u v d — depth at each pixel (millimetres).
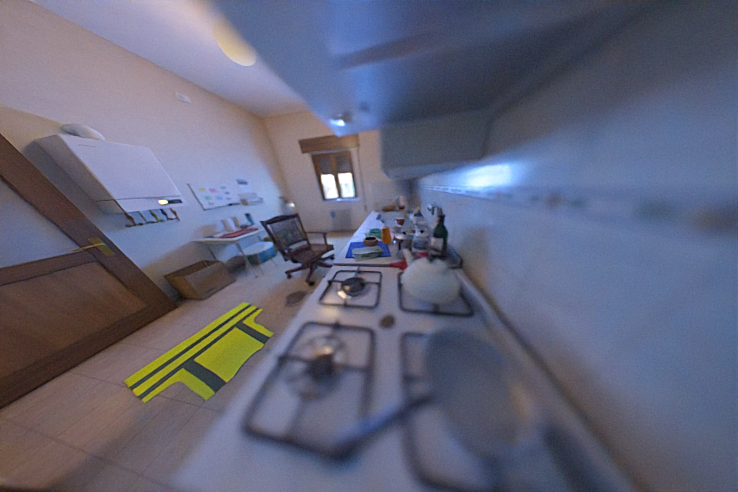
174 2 1076
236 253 2254
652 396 169
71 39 1140
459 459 210
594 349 217
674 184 150
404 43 177
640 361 176
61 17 1109
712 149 132
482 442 175
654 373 167
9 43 953
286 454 224
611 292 197
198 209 1838
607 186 197
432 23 156
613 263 194
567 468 192
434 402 220
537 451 211
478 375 270
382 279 619
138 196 1246
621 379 192
